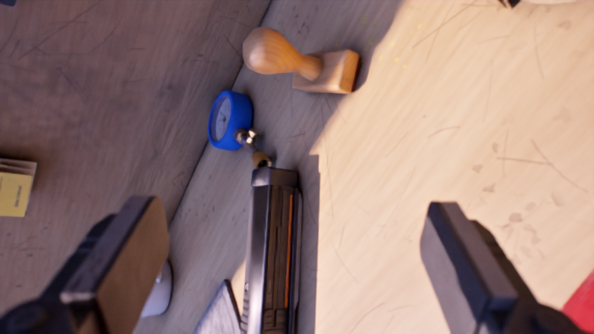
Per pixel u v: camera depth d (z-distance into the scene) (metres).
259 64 0.247
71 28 0.343
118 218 0.093
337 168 0.273
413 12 0.238
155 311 0.494
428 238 0.108
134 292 0.090
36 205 0.443
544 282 0.157
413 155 0.221
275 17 0.386
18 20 0.324
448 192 0.199
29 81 0.357
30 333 0.064
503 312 0.077
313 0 0.333
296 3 0.356
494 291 0.076
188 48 0.396
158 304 0.490
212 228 0.430
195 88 0.428
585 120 0.155
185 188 0.516
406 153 0.225
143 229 0.094
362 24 0.276
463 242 0.089
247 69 0.420
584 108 0.156
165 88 0.414
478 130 0.191
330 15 0.309
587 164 0.152
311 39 0.327
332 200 0.272
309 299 0.276
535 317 0.068
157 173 0.482
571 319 0.070
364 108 0.260
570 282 0.150
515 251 0.168
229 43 0.410
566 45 0.165
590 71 0.156
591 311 0.142
